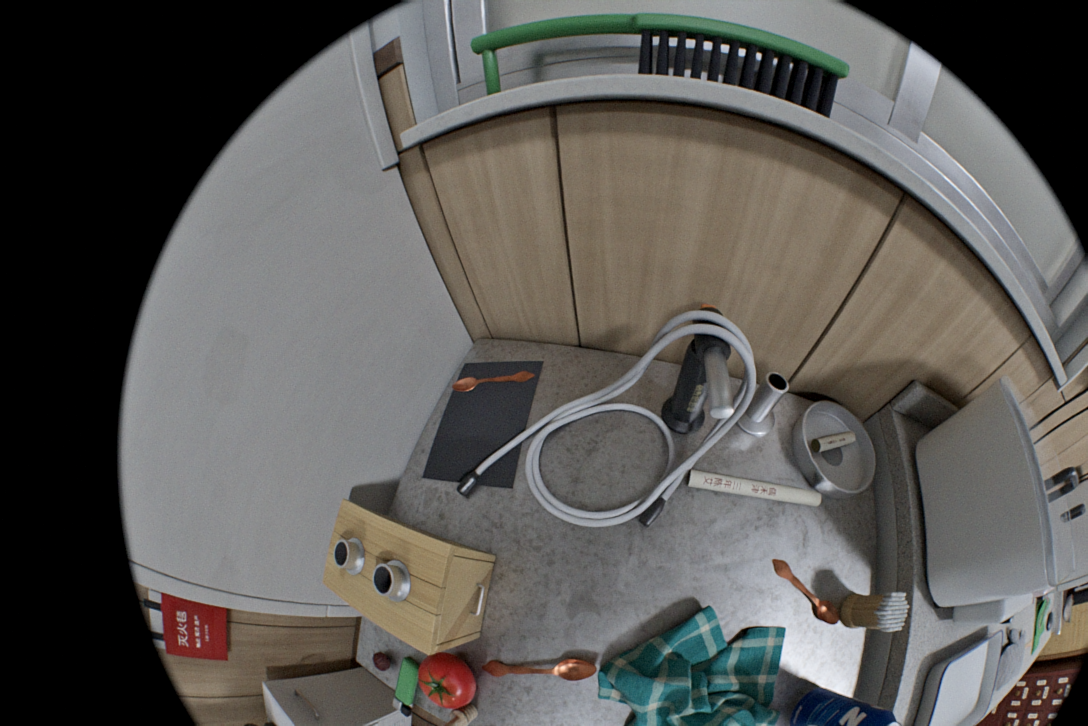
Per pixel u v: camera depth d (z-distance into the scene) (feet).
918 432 0.897
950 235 0.257
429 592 0.523
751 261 0.694
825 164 0.328
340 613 0.627
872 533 0.868
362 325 0.629
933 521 0.635
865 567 0.812
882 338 0.724
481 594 0.694
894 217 0.349
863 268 0.550
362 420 0.743
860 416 1.138
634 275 0.855
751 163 0.413
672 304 0.936
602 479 0.957
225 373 0.178
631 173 0.522
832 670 0.654
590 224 0.697
